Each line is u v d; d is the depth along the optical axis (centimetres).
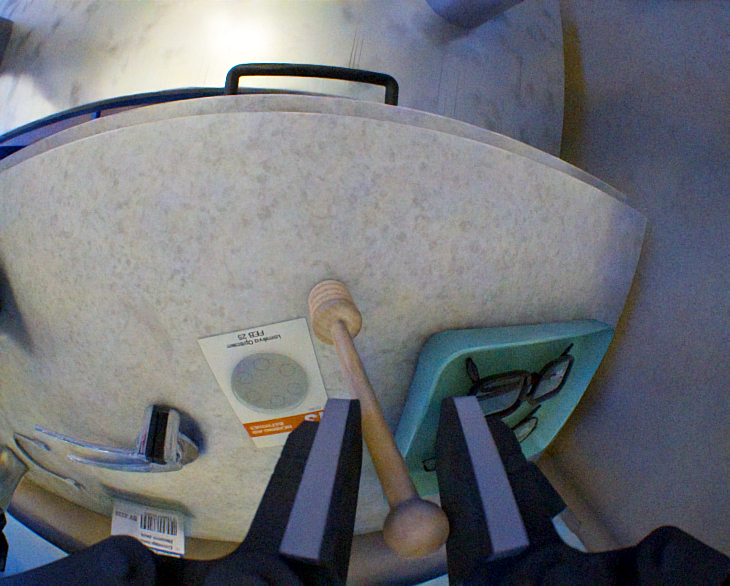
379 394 16.1
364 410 6.2
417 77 23.0
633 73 17.4
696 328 15.2
